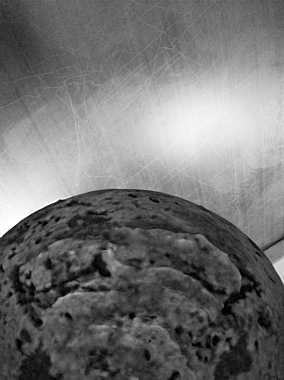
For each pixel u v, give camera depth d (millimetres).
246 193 284
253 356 75
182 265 77
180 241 79
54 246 78
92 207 88
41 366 70
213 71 206
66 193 211
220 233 88
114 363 68
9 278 79
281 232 342
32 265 78
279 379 79
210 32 191
